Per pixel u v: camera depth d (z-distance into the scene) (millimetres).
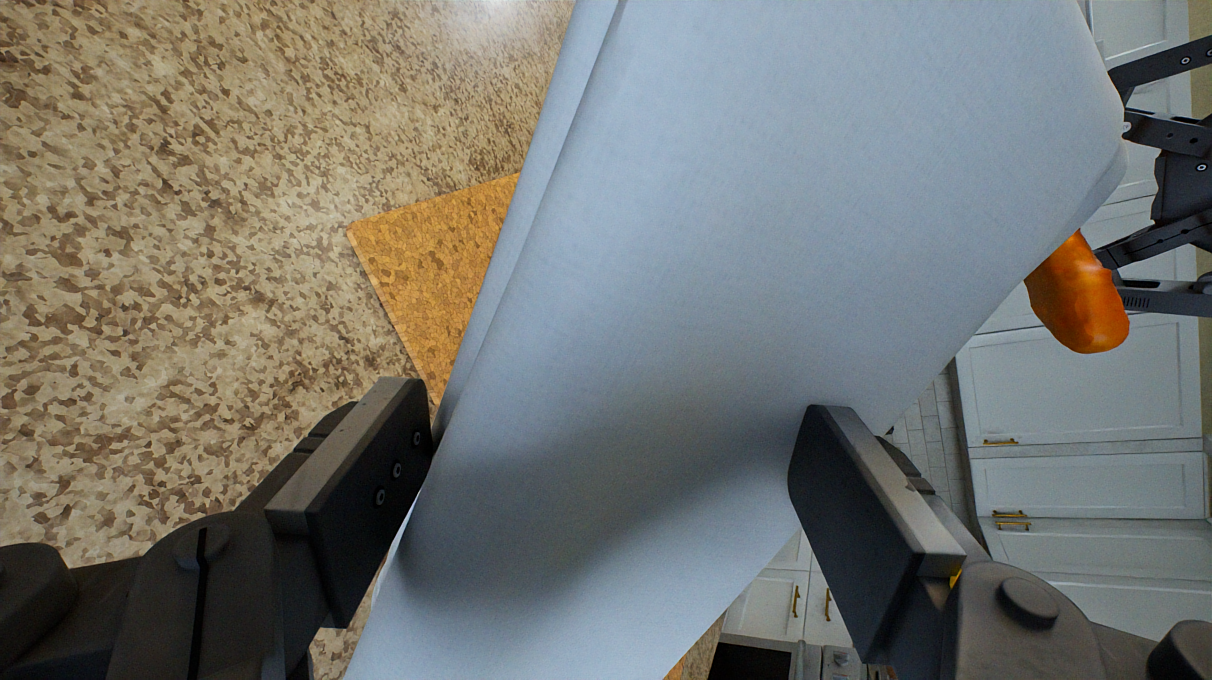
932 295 90
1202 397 2168
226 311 160
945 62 60
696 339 65
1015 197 84
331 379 187
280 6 191
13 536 116
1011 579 55
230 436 156
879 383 98
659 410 71
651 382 64
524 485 66
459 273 249
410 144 238
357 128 213
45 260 127
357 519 72
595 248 50
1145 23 1700
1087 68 75
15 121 126
